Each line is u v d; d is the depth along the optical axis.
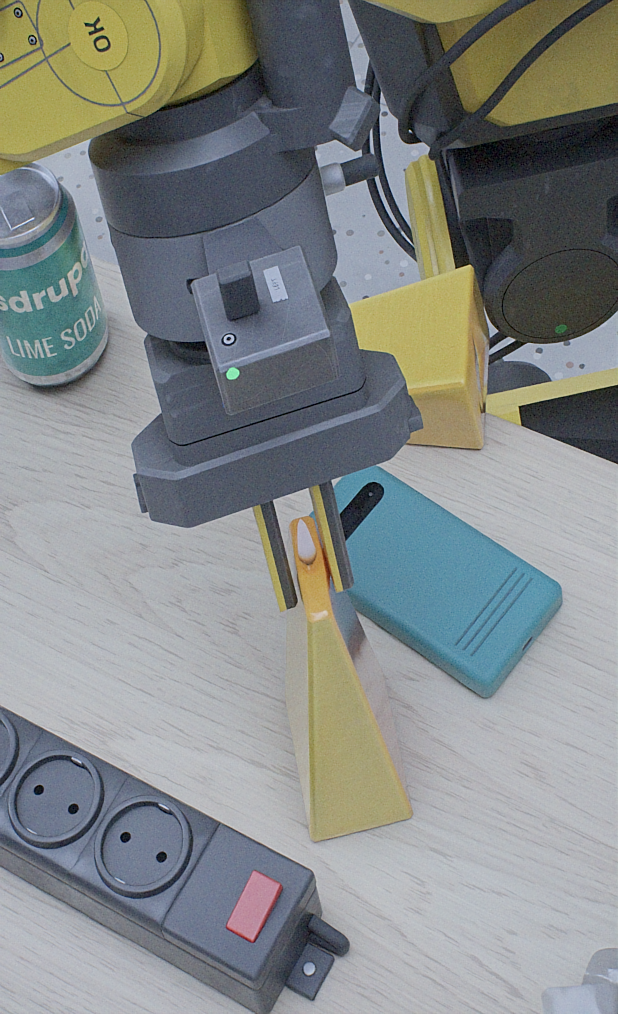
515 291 1.239
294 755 0.962
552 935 0.891
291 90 0.710
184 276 0.735
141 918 0.882
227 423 0.782
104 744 0.981
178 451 0.788
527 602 0.972
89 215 2.561
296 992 0.891
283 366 0.649
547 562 1.004
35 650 1.019
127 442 1.089
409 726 0.962
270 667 0.993
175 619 1.018
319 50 0.703
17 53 0.693
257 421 0.785
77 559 1.048
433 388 1.019
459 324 1.034
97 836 0.902
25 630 1.027
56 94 0.696
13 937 0.929
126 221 0.736
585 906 0.896
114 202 0.737
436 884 0.913
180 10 0.668
